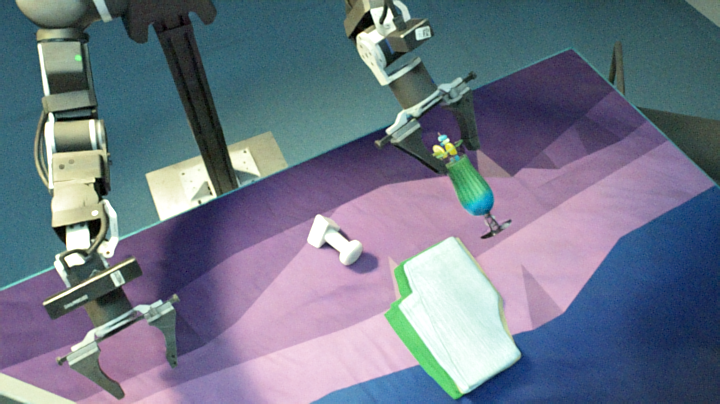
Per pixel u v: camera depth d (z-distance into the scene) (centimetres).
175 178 154.5
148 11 91.3
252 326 99.1
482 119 126.1
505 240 109.8
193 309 100.5
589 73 134.8
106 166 89.3
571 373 96.2
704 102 238.9
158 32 98.2
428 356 96.4
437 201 114.2
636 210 114.3
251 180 152.8
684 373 96.7
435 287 101.4
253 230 109.4
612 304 103.2
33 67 239.2
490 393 94.1
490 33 258.3
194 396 92.5
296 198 113.6
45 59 85.9
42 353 95.6
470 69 245.6
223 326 99.0
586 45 255.7
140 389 92.9
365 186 115.6
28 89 232.5
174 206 149.7
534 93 130.8
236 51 247.6
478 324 98.0
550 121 126.4
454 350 95.2
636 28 262.9
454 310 99.1
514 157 120.7
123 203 204.4
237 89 235.6
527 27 261.2
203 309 100.6
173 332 84.6
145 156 215.9
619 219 113.0
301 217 111.3
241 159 157.3
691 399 94.4
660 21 266.0
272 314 100.4
